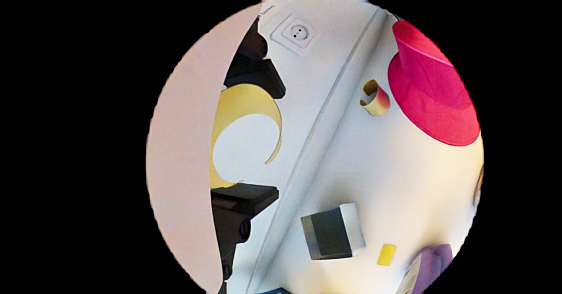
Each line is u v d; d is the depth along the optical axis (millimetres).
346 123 336
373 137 289
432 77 120
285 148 305
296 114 284
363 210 279
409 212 217
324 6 163
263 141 265
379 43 287
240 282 422
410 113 227
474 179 120
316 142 328
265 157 283
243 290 477
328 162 354
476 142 118
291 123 287
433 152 201
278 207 356
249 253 375
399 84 228
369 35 263
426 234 181
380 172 270
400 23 107
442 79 105
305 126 312
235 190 71
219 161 220
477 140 114
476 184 112
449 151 176
